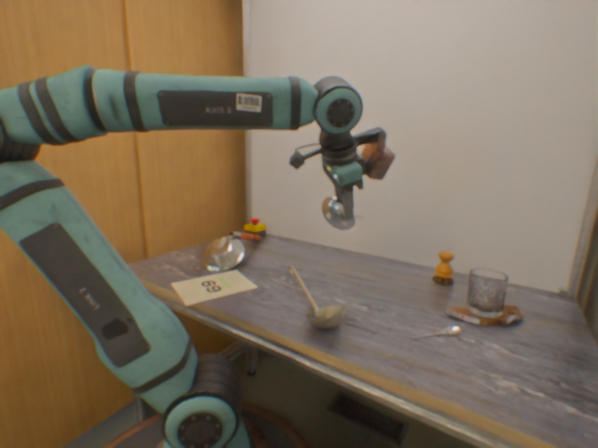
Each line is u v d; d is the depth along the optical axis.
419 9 0.986
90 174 1.073
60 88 0.450
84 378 1.150
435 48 0.981
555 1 0.820
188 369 0.591
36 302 0.996
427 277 1.010
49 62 0.940
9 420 0.981
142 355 0.542
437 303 0.837
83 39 1.004
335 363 0.611
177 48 1.248
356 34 1.102
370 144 0.645
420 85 1.022
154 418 0.841
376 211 1.175
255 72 1.355
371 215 1.188
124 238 1.202
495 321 0.733
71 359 1.105
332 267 1.074
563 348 0.657
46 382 1.050
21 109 0.448
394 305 0.820
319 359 0.630
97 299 0.519
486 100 0.935
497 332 0.709
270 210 1.443
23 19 0.880
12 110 0.447
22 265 0.953
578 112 0.833
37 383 1.029
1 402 0.958
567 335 0.705
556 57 0.837
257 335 0.728
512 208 0.947
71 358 1.104
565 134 0.854
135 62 1.124
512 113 0.907
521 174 0.921
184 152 1.339
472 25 0.922
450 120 0.994
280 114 0.518
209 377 0.612
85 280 0.509
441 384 0.545
